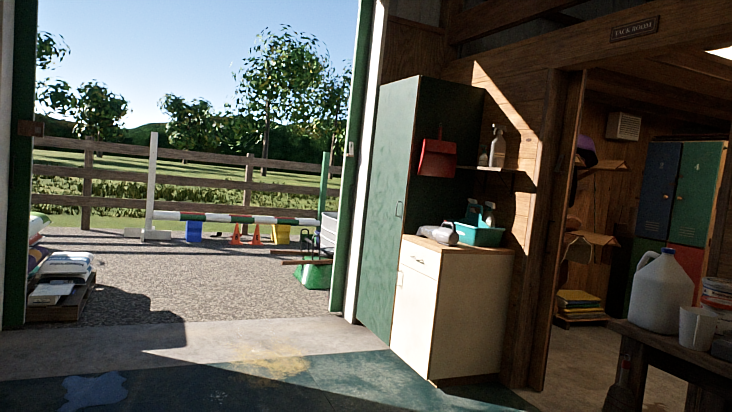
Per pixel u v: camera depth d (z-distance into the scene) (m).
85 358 2.775
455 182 3.337
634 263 4.253
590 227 4.846
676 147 3.977
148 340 3.113
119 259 5.174
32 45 2.942
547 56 2.830
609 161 4.222
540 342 2.939
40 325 3.188
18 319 3.081
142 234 6.200
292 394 2.590
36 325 3.182
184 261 5.383
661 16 2.198
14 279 3.046
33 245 3.625
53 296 3.254
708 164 3.742
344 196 3.920
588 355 3.698
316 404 2.510
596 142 4.736
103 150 6.596
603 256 4.976
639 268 1.699
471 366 2.937
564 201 2.834
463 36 3.700
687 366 1.490
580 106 2.795
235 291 4.413
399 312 3.157
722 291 1.731
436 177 3.266
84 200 6.574
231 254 6.011
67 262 3.681
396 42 3.705
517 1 3.151
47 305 3.254
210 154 7.183
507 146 3.104
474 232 2.940
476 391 2.863
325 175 7.419
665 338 1.513
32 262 3.436
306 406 2.480
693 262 3.798
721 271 1.902
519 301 2.914
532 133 2.903
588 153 3.999
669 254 1.586
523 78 3.006
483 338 2.950
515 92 3.066
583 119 4.625
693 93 3.868
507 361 2.981
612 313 4.936
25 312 3.181
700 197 3.780
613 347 3.955
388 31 3.666
